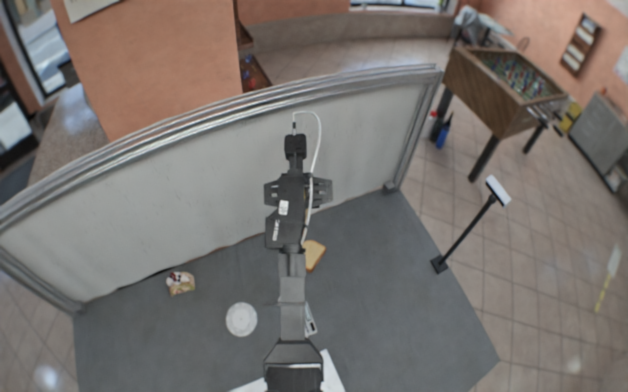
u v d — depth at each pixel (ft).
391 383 2.586
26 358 3.799
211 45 1.901
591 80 8.553
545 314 5.486
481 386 4.652
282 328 1.392
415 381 2.597
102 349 2.427
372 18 11.600
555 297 5.738
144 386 2.319
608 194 8.477
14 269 1.575
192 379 2.450
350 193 3.729
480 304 5.632
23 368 3.646
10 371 3.464
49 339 4.228
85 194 1.771
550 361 4.826
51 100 6.839
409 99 2.789
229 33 1.900
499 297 5.732
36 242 1.705
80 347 2.373
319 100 2.114
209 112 1.829
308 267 3.128
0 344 3.692
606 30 6.580
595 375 4.457
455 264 6.150
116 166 1.631
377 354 2.746
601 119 7.971
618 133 7.283
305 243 3.277
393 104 2.741
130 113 1.924
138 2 1.337
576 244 6.742
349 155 3.061
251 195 2.832
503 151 8.671
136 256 2.640
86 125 2.737
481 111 6.179
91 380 2.209
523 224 6.964
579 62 8.676
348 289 3.117
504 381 4.674
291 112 2.276
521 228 6.879
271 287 3.067
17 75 5.186
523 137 9.421
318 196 1.885
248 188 2.735
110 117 1.831
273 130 2.322
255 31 9.824
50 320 4.465
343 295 3.076
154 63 1.749
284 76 9.805
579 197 7.988
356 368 2.661
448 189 7.379
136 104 1.902
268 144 2.411
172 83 1.962
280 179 1.504
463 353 2.755
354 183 3.582
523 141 9.260
